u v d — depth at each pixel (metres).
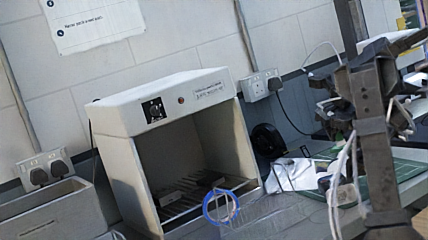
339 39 2.100
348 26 1.972
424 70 6.858
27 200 1.429
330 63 2.082
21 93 1.532
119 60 1.670
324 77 1.328
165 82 1.513
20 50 1.527
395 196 0.771
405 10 5.983
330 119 1.230
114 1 1.652
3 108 1.510
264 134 1.839
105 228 1.356
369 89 0.819
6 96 1.513
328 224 1.232
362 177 1.443
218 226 1.317
